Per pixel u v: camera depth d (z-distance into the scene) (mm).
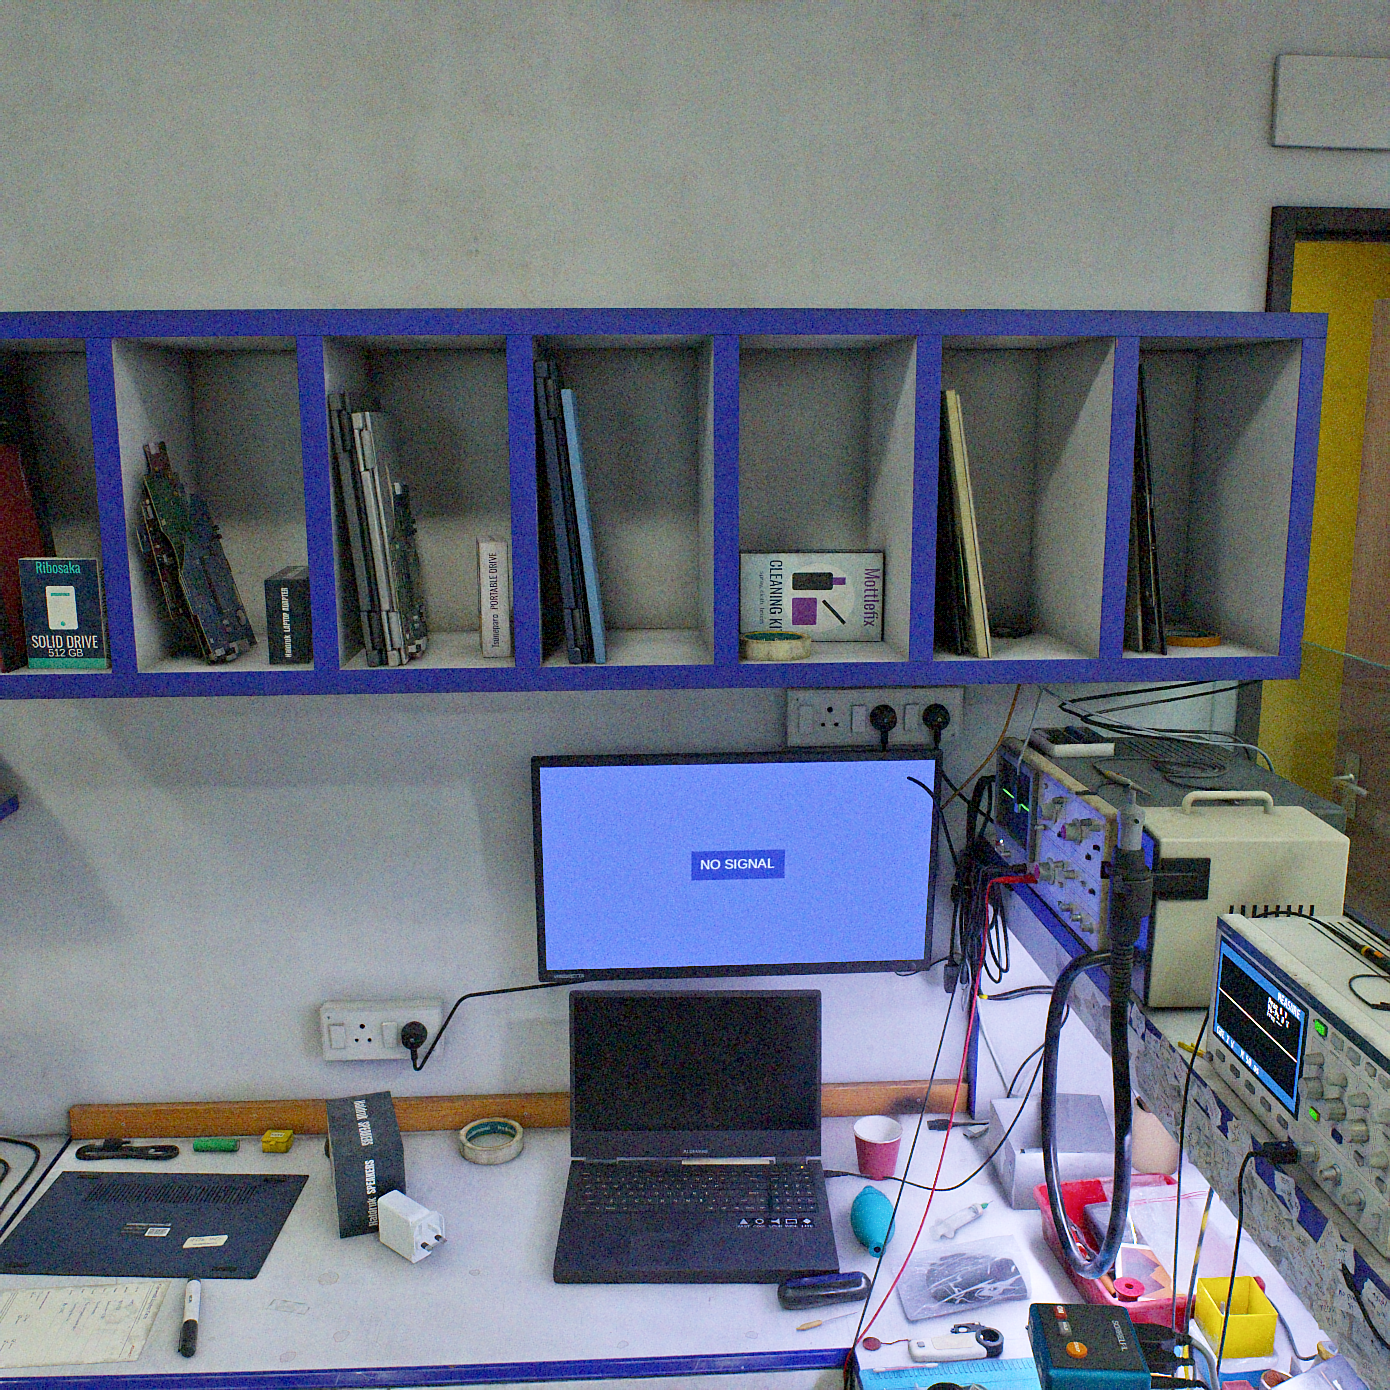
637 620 1874
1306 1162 1056
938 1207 1793
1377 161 1823
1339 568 3175
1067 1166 1772
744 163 1774
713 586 1585
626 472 1834
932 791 1861
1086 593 1666
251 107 1722
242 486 1805
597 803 1835
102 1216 1765
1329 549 3165
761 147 1771
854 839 1874
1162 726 1963
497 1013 1985
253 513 1813
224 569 1722
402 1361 1496
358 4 1706
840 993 2013
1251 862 1335
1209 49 1781
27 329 1475
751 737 1927
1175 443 1873
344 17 1708
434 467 1817
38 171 1720
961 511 1592
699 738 1923
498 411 1807
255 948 1943
